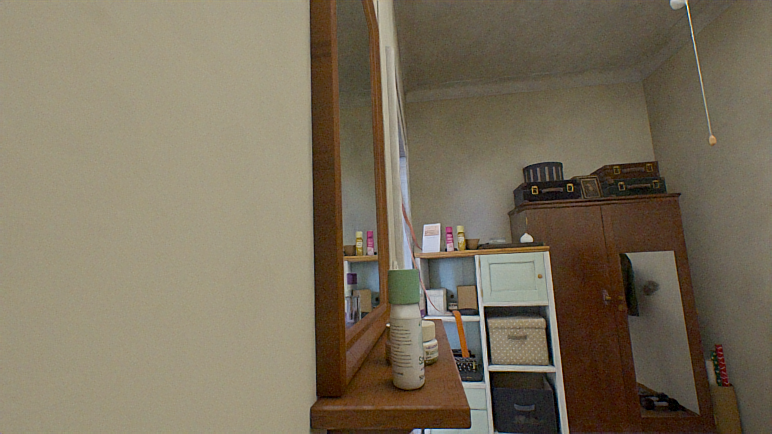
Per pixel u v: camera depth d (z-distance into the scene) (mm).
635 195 2967
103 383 117
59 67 109
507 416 2085
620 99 3697
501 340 2142
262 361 228
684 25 3007
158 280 144
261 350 228
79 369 109
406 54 3238
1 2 94
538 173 3221
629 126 3649
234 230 204
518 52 3317
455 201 3736
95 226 118
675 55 3211
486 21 2875
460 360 2259
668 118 3349
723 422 2708
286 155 292
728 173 2735
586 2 2713
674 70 3234
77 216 112
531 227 3037
